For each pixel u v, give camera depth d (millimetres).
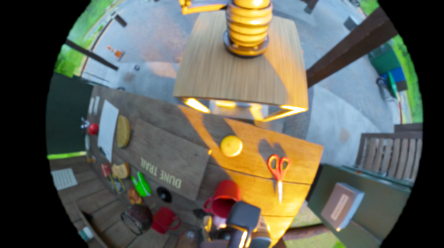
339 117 1179
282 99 414
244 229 63
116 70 1245
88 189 187
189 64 425
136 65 1164
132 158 323
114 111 347
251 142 338
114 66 1155
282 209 327
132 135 345
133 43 1290
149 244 206
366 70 1203
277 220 325
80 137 330
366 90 1188
